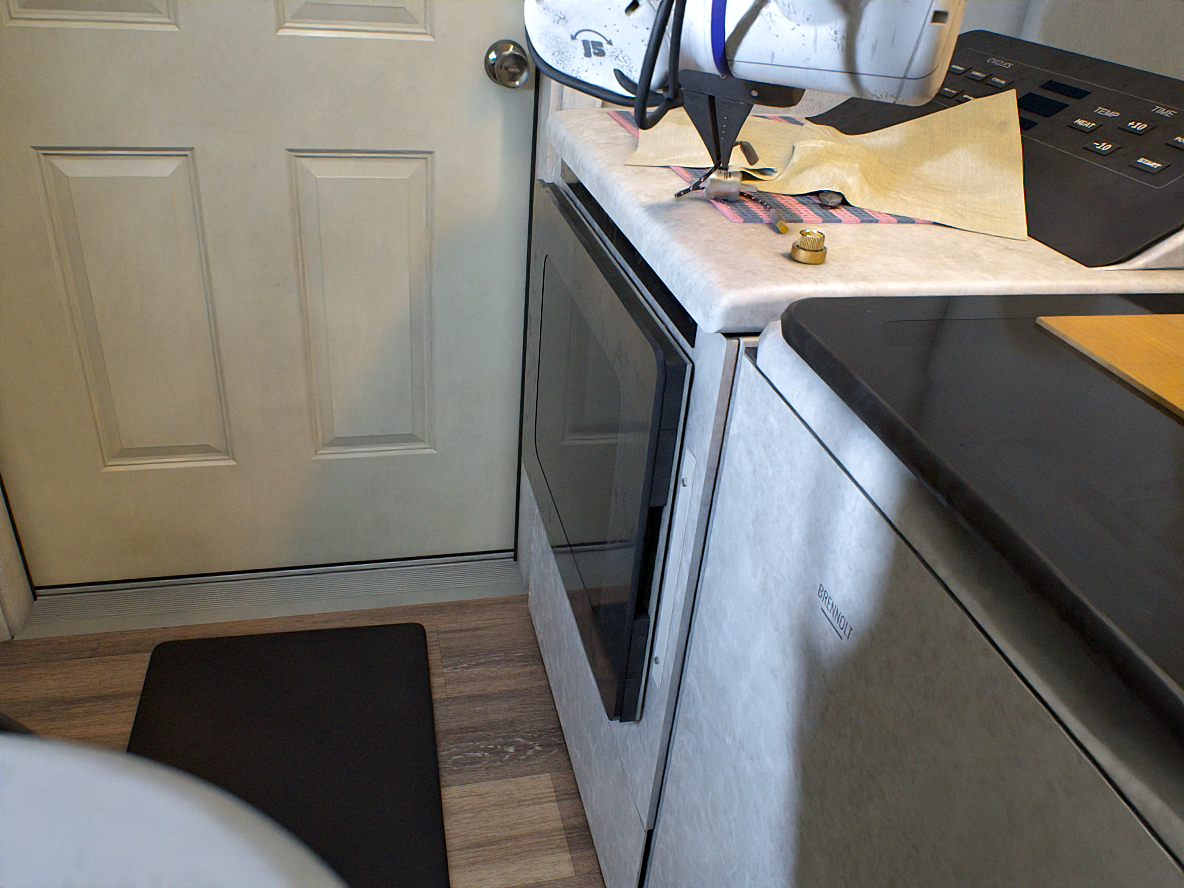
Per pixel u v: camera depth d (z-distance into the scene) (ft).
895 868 1.757
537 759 4.843
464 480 5.840
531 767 4.796
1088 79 3.552
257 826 0.395
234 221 4.707
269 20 4.277
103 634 5.358
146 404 5.097
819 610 2.006
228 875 0.369
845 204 3.101
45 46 4.114
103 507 5.351
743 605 2.413
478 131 4.763
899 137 3.896
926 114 3.943
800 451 2.052
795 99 2.490
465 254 5.085
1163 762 1.175
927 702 1.628
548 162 4.614
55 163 4.388
